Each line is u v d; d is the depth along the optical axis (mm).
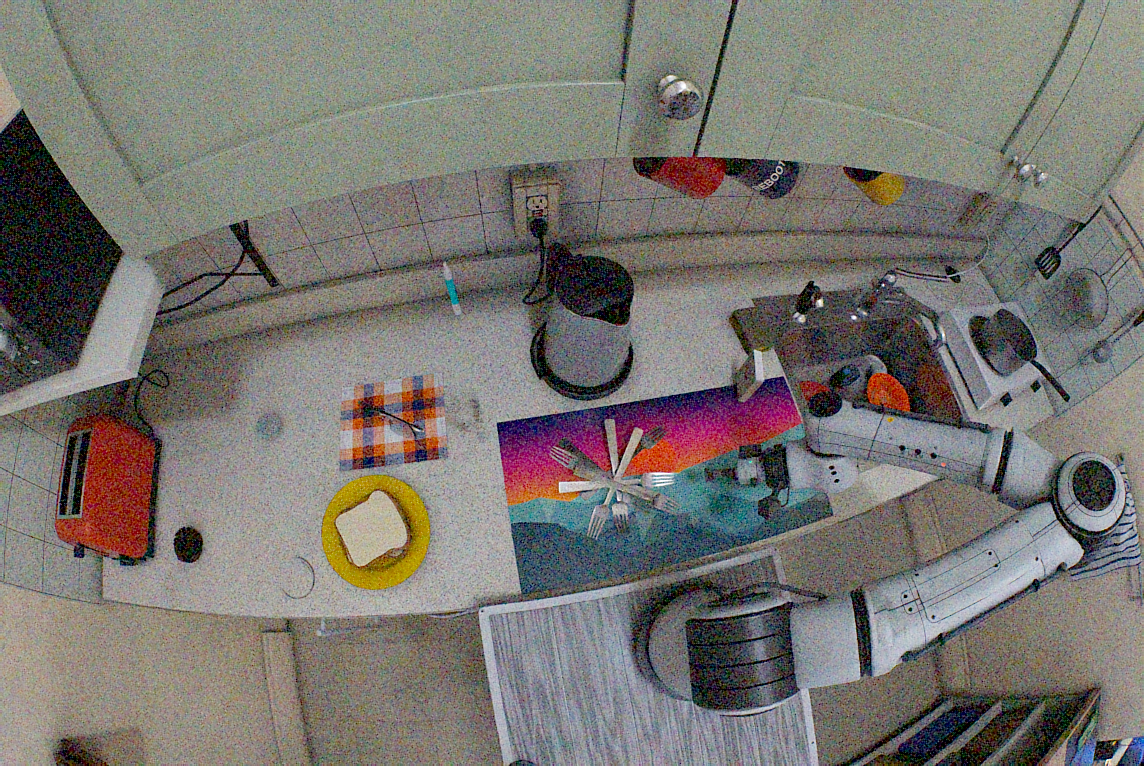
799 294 925
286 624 1321
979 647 1003
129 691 511
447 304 890
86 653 438
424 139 286
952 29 200
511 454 744
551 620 566
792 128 314
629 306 631
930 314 694
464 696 1260
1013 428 316
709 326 876
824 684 300
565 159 327
